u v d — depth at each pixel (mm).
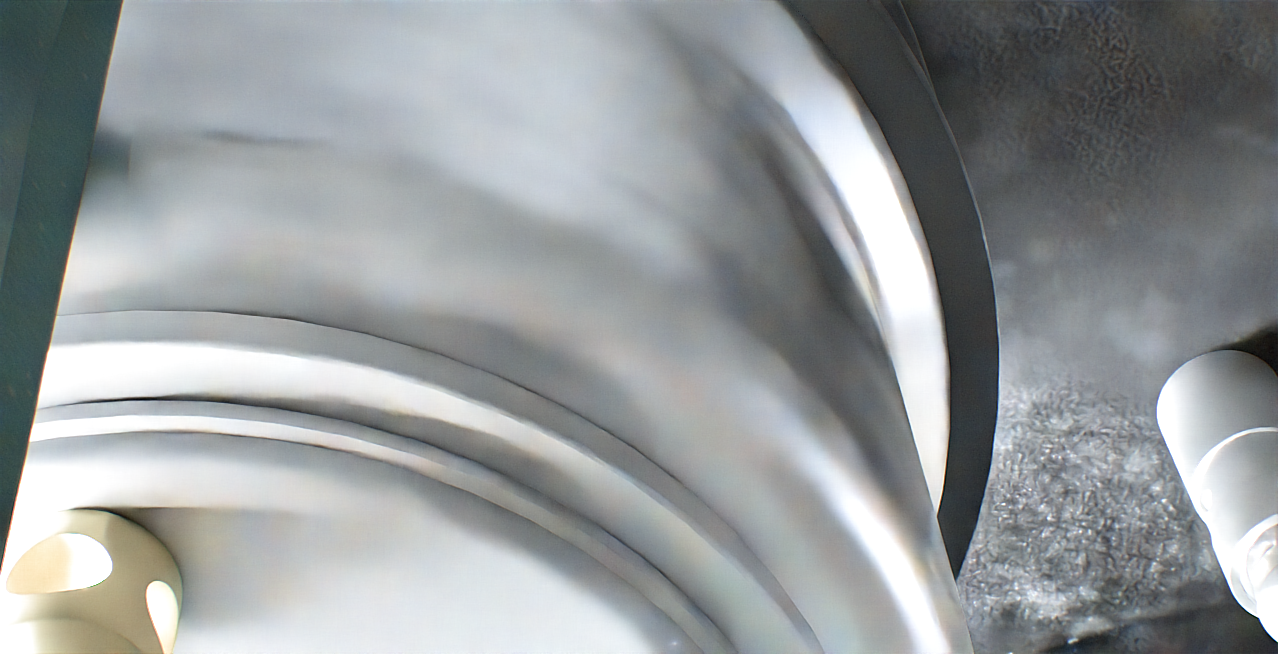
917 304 157
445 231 111
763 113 147
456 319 111
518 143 118
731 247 124
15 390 84
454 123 118
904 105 156
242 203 110
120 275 110
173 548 109
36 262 89
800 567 118
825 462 117
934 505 165
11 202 88
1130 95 233
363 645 112
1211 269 242
